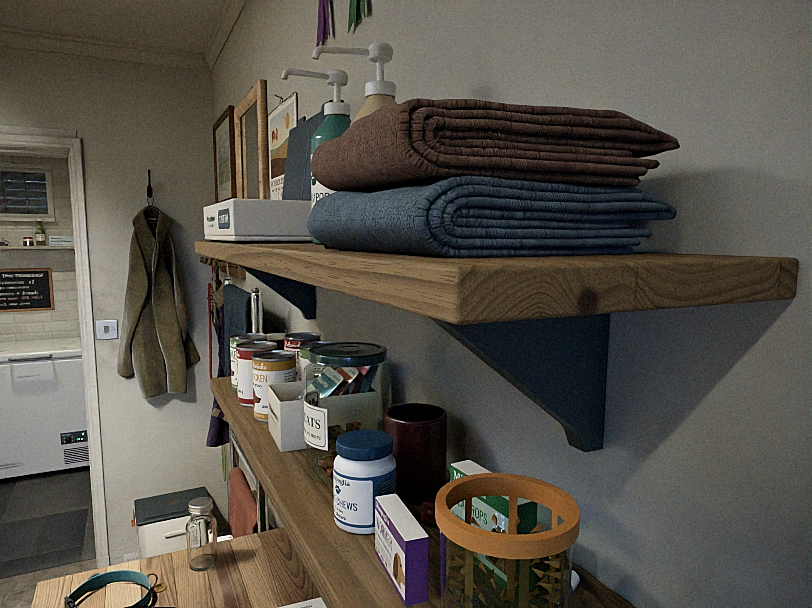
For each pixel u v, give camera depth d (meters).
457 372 0.724
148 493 2.602
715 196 0.394
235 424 0.938
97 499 2.497
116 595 1.114
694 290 0.306
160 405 2.580
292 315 1.457
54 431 3.725
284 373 0.937
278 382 0.933
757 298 0.331
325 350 0.723
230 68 2.079
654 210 0.380
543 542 0.348
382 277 0.309
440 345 0.760
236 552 1.266
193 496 2.566
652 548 0.459
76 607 1.028
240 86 1.925
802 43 0.339
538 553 0.348
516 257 0.334
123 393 2.506
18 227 3.966
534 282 0.257
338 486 0.593
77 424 3.780
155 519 2.370
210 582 1.157
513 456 0.624
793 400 0.355
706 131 0.398
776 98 0.354
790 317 0.354
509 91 0.597
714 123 0.392
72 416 3.761
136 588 1.136
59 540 2.972
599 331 0.482
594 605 0.478
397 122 0.306
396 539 0.488
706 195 0.401
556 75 0.532
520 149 0.337
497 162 0.318
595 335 0.480
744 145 0.374
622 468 0.484
